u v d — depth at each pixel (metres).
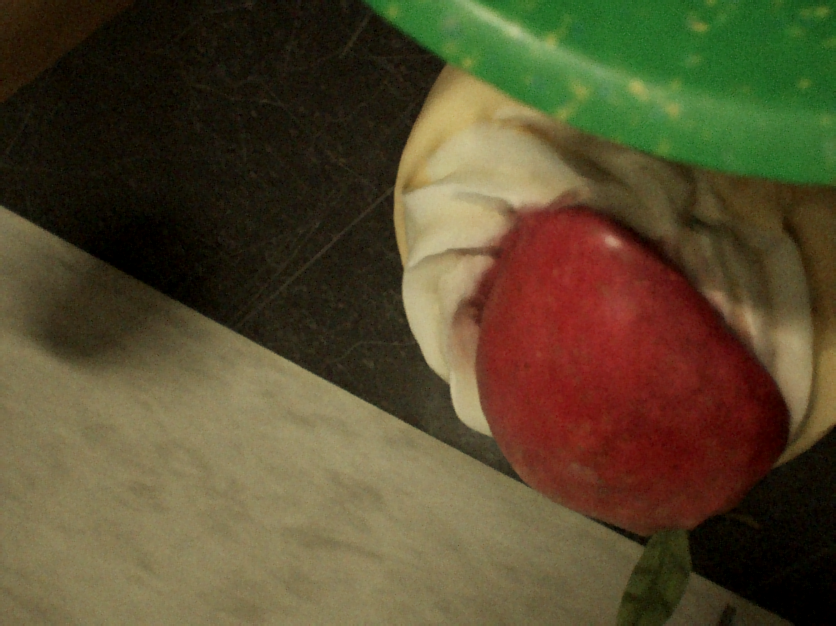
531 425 0.172
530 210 0.168
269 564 0.269
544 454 0.171
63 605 0.256
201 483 0.280
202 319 0.310
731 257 0.163
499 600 0.272
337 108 0.247
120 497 0.274
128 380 0.295
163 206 0.288
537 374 0.169
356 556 0.274
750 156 0.085
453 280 0.188
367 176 0.254
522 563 0.279
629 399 0.162
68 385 0.291
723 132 0.086
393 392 0.289
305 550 0.273
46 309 0.304
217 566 0.267
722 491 0.168
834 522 0.250
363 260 0.269
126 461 0.280
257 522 0.275
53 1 0.211
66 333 0.301
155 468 0.280
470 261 0.184
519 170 0.172
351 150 0.252
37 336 0.299
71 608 0.255
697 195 0.164
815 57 0.086
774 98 0.084
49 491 0.272
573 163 0.166
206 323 0.309
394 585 0.270
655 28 0.090
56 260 0.315
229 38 0.249
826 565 0.258
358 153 0.251
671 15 0.091
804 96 0.084
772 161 0.085
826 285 0.172
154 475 0.279
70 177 0.298
